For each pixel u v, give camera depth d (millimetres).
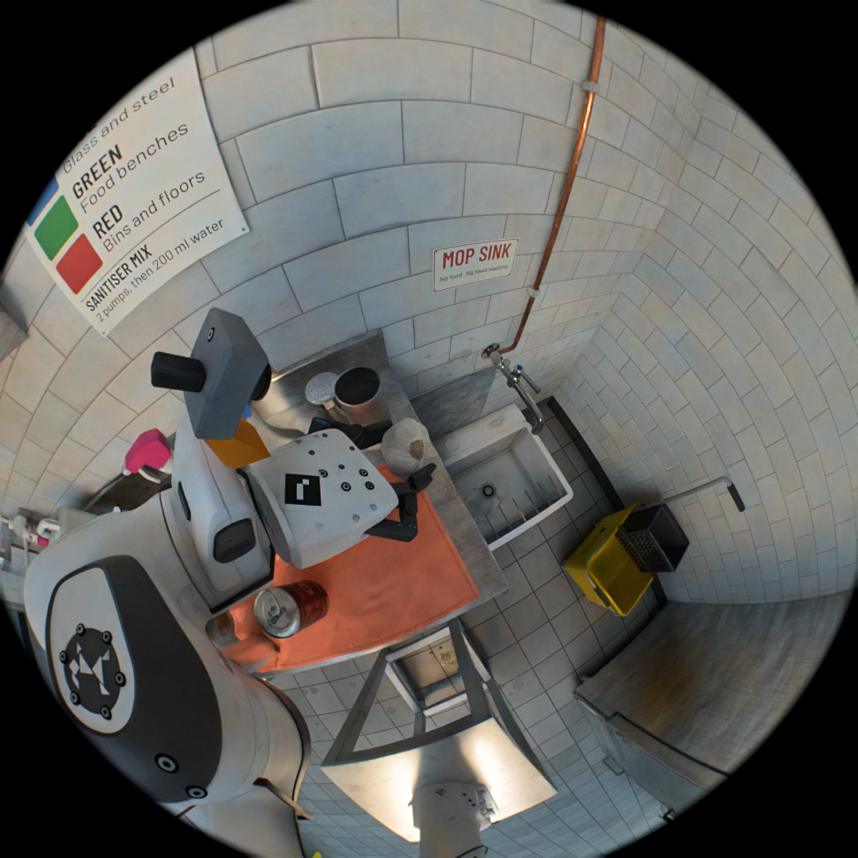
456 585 383
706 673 311
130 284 151
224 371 60
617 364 941
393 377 548
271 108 91
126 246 112
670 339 644
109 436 276
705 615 580
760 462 395
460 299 514
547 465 1124
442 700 818
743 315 332
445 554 404
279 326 371
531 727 770
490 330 658
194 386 59
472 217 343
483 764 237
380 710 857
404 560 400
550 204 350
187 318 257
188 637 52
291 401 506
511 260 453
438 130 189
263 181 171
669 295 566
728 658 274
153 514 86
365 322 459
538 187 310
